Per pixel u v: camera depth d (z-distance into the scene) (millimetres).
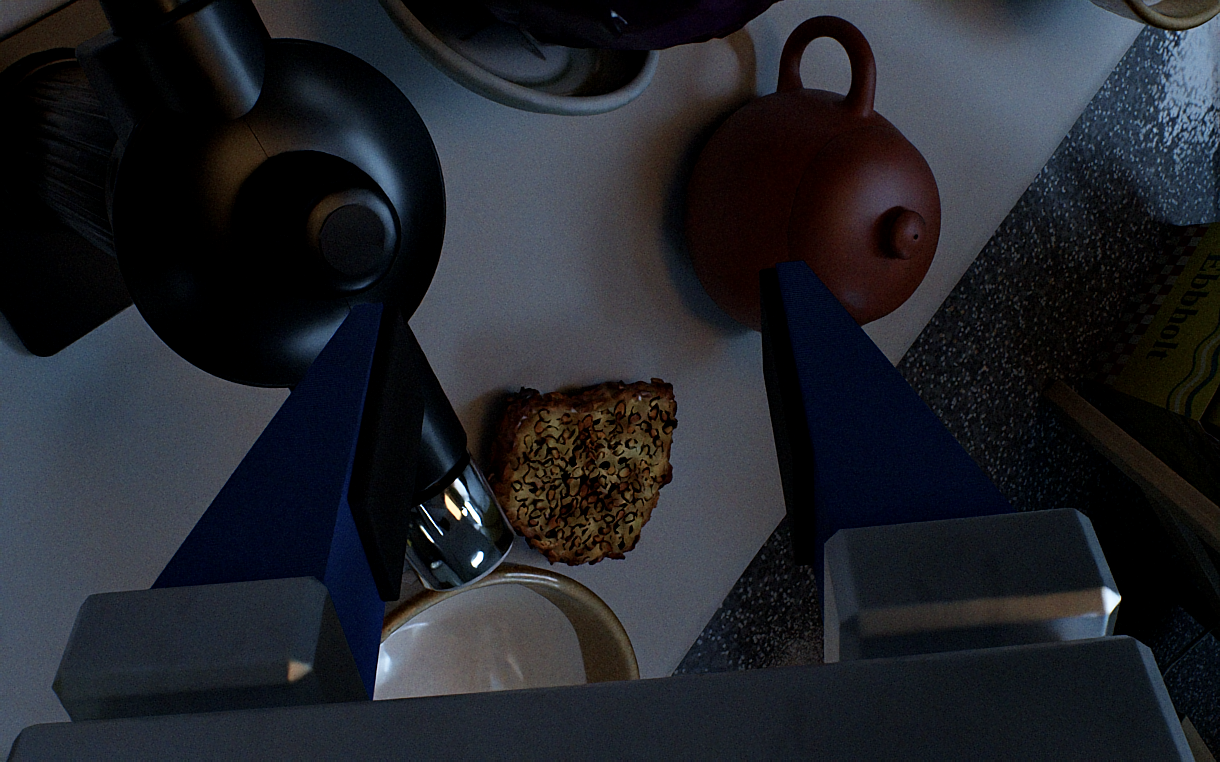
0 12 336
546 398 444
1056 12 567
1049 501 657
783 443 137
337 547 124
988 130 559
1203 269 635
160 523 393
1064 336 633
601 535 463
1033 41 562
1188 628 766
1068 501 666
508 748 95
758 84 483
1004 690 94
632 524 468
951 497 118
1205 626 715
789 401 133
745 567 536
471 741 95
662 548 508
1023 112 569
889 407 129
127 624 112
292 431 136
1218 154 673
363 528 131
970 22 538
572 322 461
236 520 126
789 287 146
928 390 585
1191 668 780
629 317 474
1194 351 607
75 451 373
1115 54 596
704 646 543
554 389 463
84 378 370
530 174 438
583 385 470
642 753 93
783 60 470
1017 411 625
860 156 429
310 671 109
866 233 431
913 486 120
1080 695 93
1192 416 585
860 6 502
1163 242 662
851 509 118
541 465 443
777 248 434
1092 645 96
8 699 378
